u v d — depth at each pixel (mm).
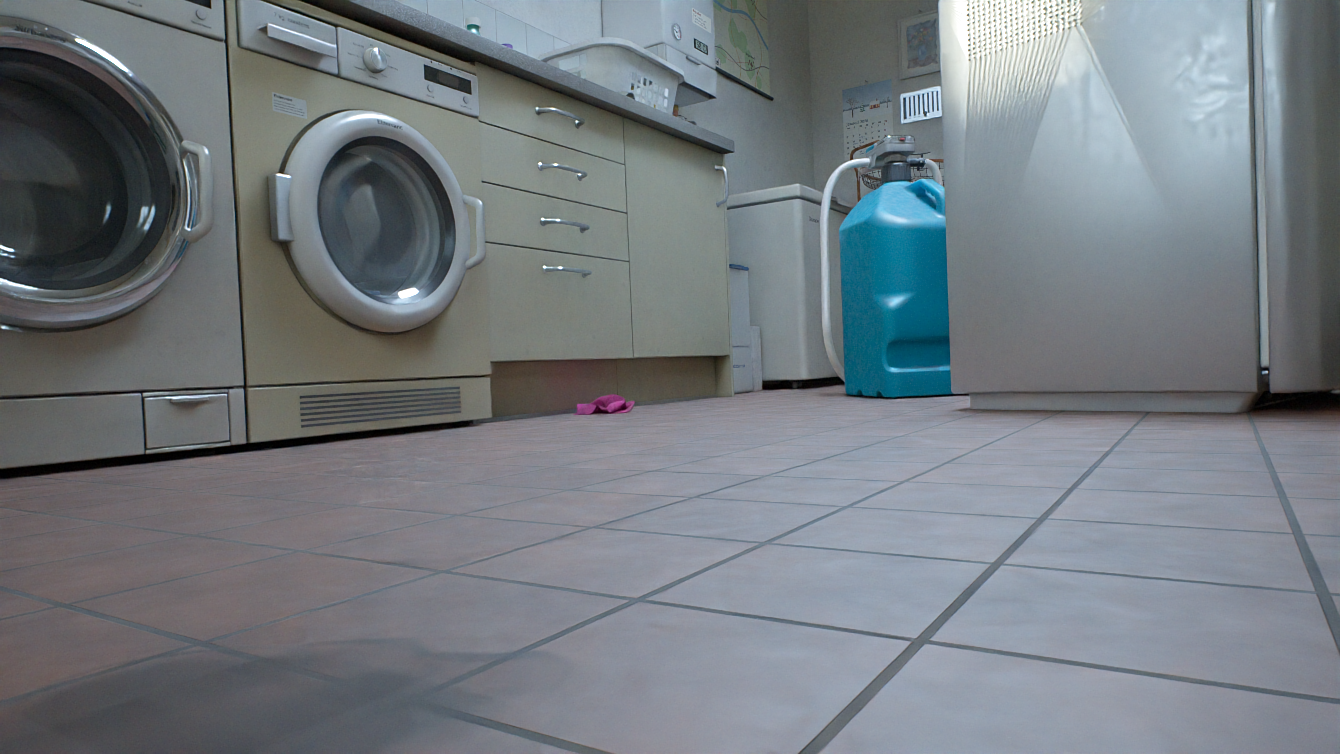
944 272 2391
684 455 1140
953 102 1776
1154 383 1511
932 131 4725
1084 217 1588
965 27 1748
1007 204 1699
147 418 1358
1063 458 943
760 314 3563
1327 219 1373
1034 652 342
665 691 318
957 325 1794
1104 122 1553
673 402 2772
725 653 357
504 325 2055
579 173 2246
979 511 650
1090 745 260
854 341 2595
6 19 1173
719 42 4161
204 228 1359
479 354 1970
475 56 1976
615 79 2655
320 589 495
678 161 2739
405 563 554
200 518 777
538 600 451
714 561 523
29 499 967
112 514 824
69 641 413
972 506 673
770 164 4622
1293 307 1358
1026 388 1688
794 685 318
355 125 1643
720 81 4171
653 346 2595
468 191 1952
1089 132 1574
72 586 529
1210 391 1447
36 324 1209
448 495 857
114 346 1319
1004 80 1691
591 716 298
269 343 1535
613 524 661
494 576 508
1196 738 262
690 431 1544
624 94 2524
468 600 457
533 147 2156
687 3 3348
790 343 3493
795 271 3466
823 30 5050
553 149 2222
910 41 4762
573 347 2273
